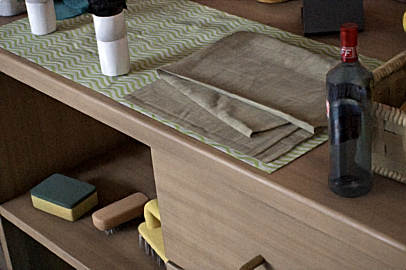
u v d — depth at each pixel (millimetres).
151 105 955
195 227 960
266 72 985
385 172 789
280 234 846
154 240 1261
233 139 873
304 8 1073
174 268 1033
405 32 1074
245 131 876
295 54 1011
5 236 1481
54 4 1265
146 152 1559
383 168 792
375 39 1064
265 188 811
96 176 1502
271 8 1184
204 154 866
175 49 1086
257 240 880
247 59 1022
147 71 1037
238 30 1123
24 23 1216
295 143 855
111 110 970
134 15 1203
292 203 790
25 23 1215
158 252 1242
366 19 1121
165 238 1021
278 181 804
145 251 1300
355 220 740
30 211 1424
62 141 1501
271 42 1042
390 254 718
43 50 1123
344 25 712
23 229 1407
